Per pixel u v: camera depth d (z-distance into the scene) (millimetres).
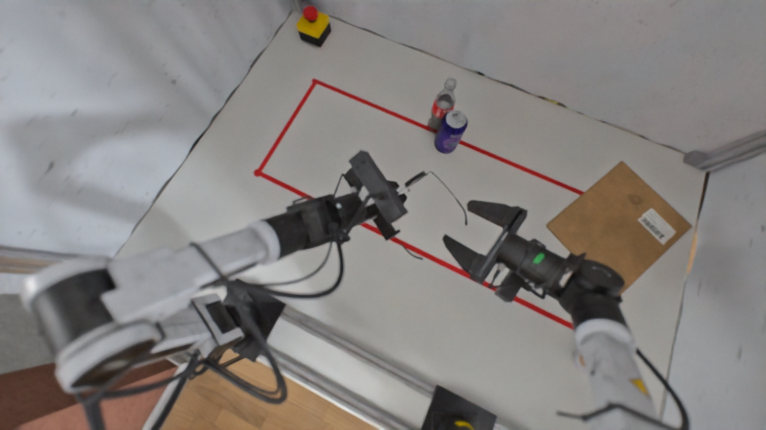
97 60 508
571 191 737
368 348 639
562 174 750
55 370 904
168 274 276
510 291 512
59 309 230
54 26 441
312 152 769
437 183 744
